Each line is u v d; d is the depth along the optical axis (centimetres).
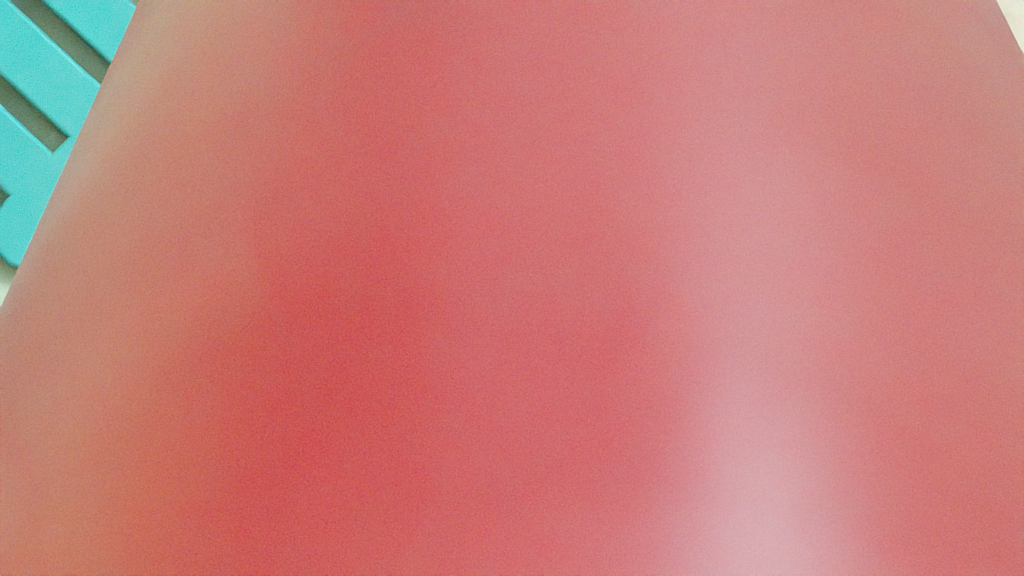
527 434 7.9
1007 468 8.3
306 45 11.9
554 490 7.5
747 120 10.5
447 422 8.0
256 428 8.3
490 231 9.3
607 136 10.1
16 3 57.6
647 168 9.8
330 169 10.2
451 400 8.1
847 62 11.6
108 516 8.2
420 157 10.1
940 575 7.4
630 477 7.6
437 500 7.5
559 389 8.1
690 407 8.0
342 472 7.8
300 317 9.0
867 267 9.4
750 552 7.3
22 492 8.9
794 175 10.0
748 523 7.4
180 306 9.6
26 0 57.6
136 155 11.9
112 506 8.2
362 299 9.0
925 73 12.1
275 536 7.6
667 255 9.1
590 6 11.6
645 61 10.9
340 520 7.5
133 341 9.5
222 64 12.3
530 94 10.6
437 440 7.9
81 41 57.2
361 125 10.6
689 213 9.5
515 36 11.2
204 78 12.3
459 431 7.9
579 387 8.1
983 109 12.2
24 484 8.9
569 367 8.3
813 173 10.1
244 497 7.9
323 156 10.4
